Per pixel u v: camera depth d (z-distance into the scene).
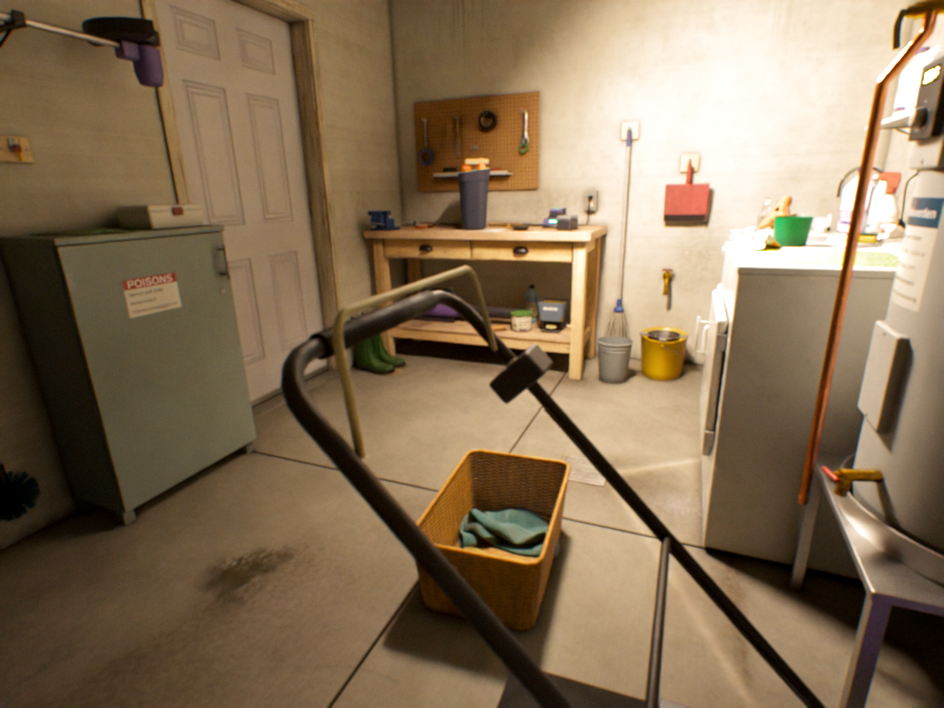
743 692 1.198
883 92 1.033
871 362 1.086
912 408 0.956
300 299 3.157
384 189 3.687
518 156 3.468
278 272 2.959
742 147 2.994
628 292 3.470
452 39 3.438
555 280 3.636
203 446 2.104
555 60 3.238
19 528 1.790
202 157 2.444
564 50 3.203
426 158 3.717
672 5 2.929
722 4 2.842
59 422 1.820
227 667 1.290
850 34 2.677
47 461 1.851
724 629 1.370
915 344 0.946
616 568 1.599
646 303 3.446
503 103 3.407
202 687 1.239
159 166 2.134
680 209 3.144
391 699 1.200
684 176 3.149
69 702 1.209
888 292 1.283
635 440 2.410
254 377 2.863
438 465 2.227
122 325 1.754
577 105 3.263
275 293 2.957
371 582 1.563
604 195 3.354
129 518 1.867
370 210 3.552
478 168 3.082
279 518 1.883
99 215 1.936
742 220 3.098
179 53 2.283
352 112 3.271
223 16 2.471
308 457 2.319
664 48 3.002
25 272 1.645
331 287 3.257
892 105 2.693
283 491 2.055
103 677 1.270
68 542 1.776
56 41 1.757
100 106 1.904
